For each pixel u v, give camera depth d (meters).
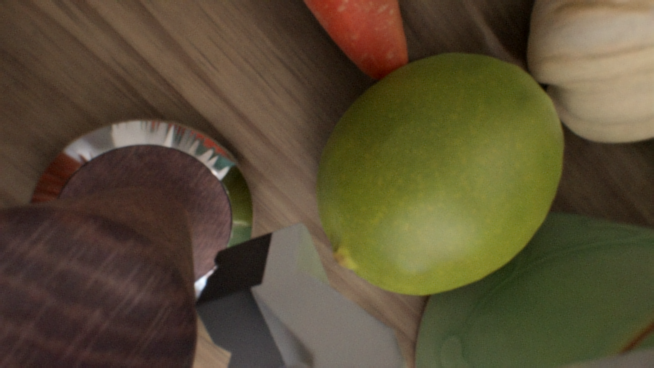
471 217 0.097
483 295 0.141
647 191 0.182
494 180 0.097
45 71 0.132
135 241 0.056
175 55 0.138
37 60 0.131
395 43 0.130
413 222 0.098
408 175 0.097
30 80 0.131
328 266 0.157
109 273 0.053
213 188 0.129
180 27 0.137
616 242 0.131
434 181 0.096
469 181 0.096
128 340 0.053
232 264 0.067
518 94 0.105
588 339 0.107
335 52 0.149
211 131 0.143
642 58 0.122
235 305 0.060
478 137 0.097
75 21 0.132
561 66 0.130
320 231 0.155
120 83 0.136
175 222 0.087
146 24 0.135
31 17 0.130
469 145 0.097
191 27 0.138
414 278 0.105
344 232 0.110
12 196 0.134
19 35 0.130
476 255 0.101
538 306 0.122
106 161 0.122
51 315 0.050
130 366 0.053
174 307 0.056
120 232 0.056
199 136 0.132
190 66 0.139
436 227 0.097
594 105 0.133
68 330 0.051
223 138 0.144
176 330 0.056
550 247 0.139
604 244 0.131
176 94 0.139
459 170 0.096
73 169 0.123
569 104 0.139
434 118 0.100
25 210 0.054
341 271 0.158
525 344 0.118
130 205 0.074
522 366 0.116
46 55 0.131
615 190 0.179
